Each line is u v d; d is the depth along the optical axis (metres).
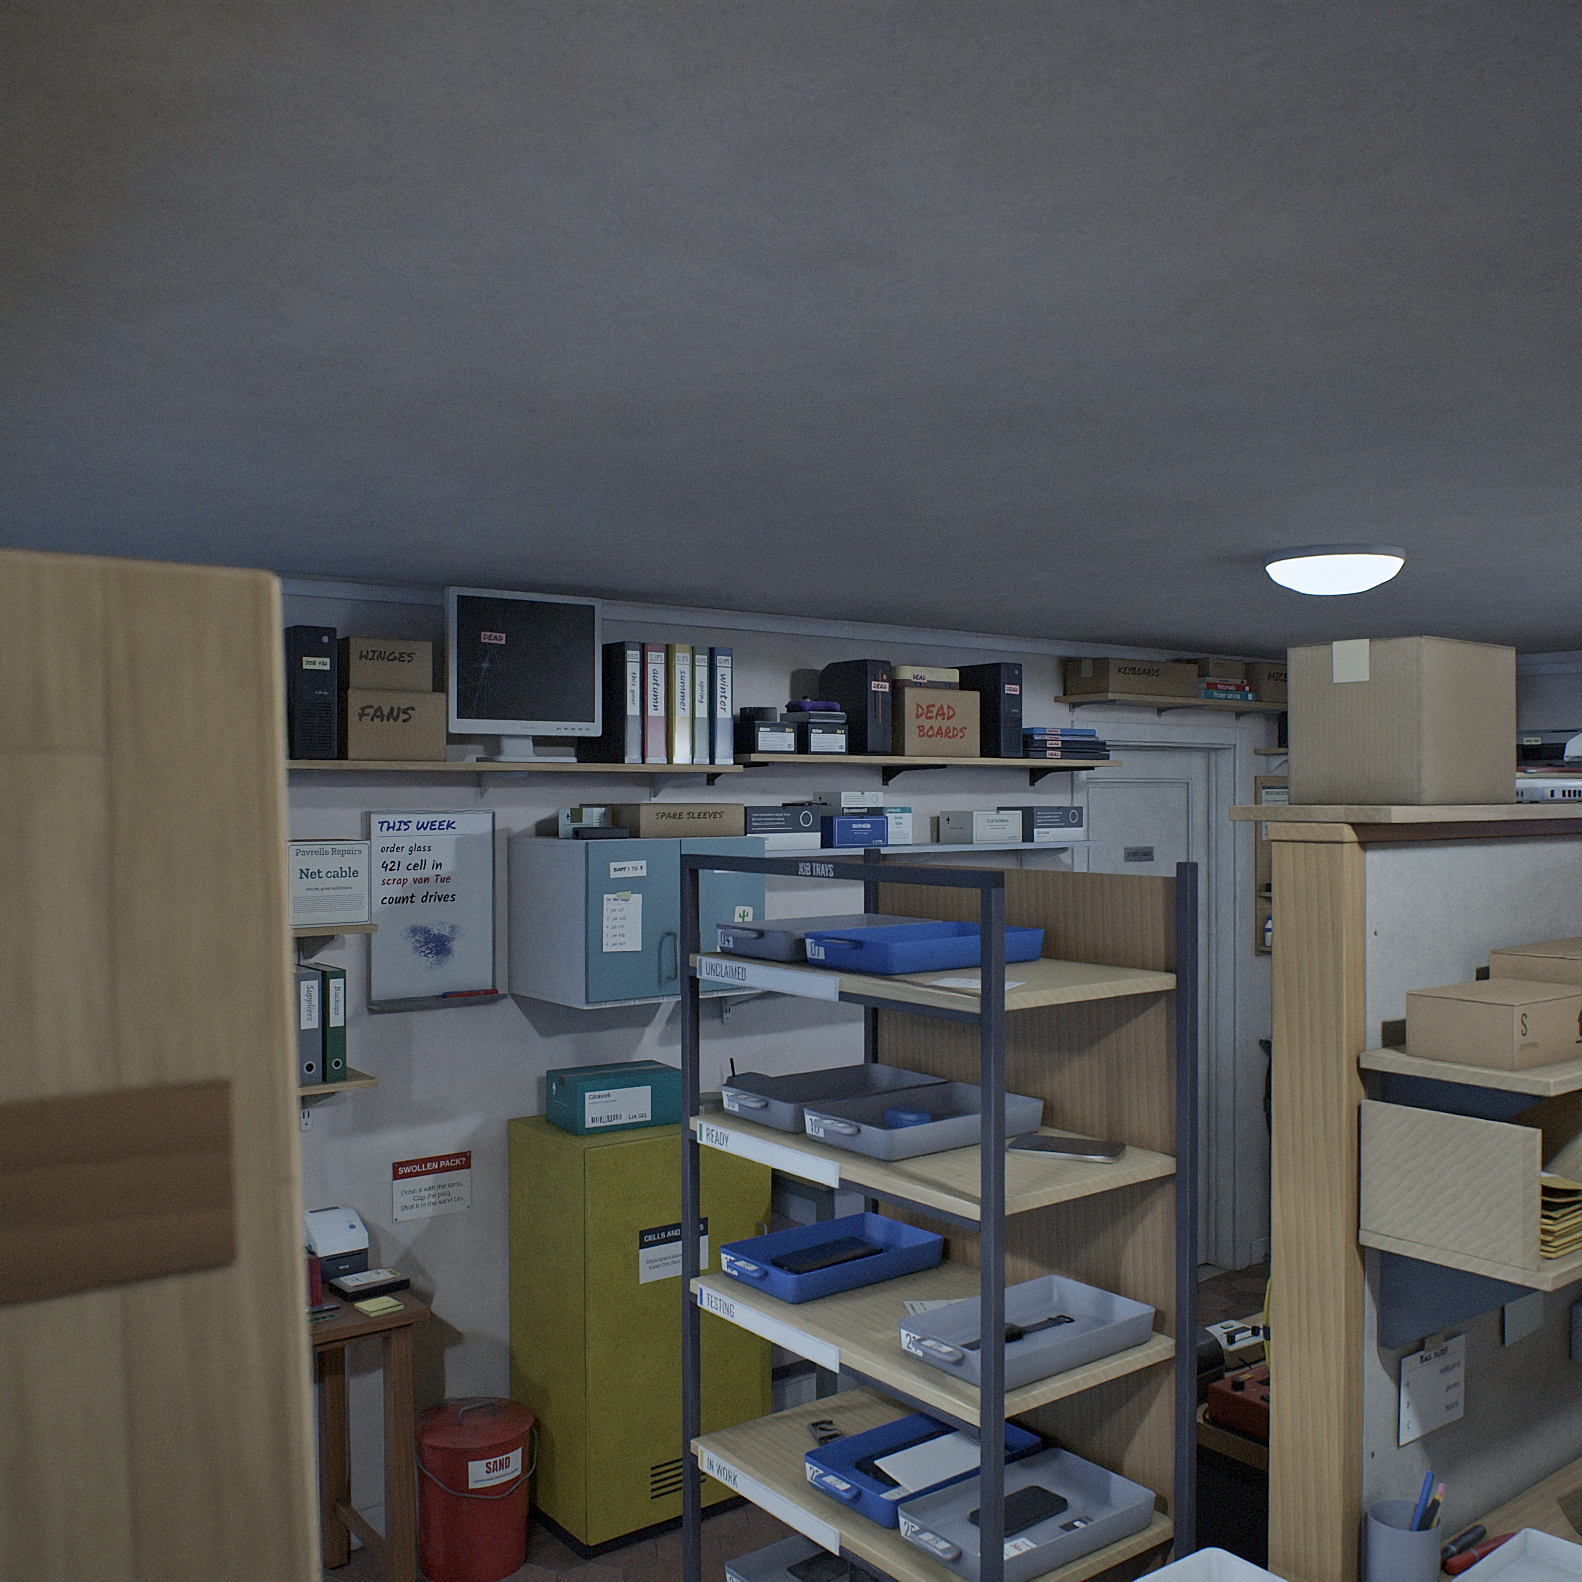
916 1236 2.201
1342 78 1.079
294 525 2.899
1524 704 5.629
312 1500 0.414
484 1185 3.803
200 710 0.420
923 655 4.737
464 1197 3.766
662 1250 3.618
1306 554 3.167
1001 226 1.374
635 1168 3.575
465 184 1.274
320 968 3.393
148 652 0.413
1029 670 5.029
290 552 3.223
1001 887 1.638
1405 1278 1.714
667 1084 3.765
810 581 3.698
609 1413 3.525
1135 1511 1.811
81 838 0.397
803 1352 1.889
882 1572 1.768
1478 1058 1.620
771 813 4.085
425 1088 3.709
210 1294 0.403
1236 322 1.653
